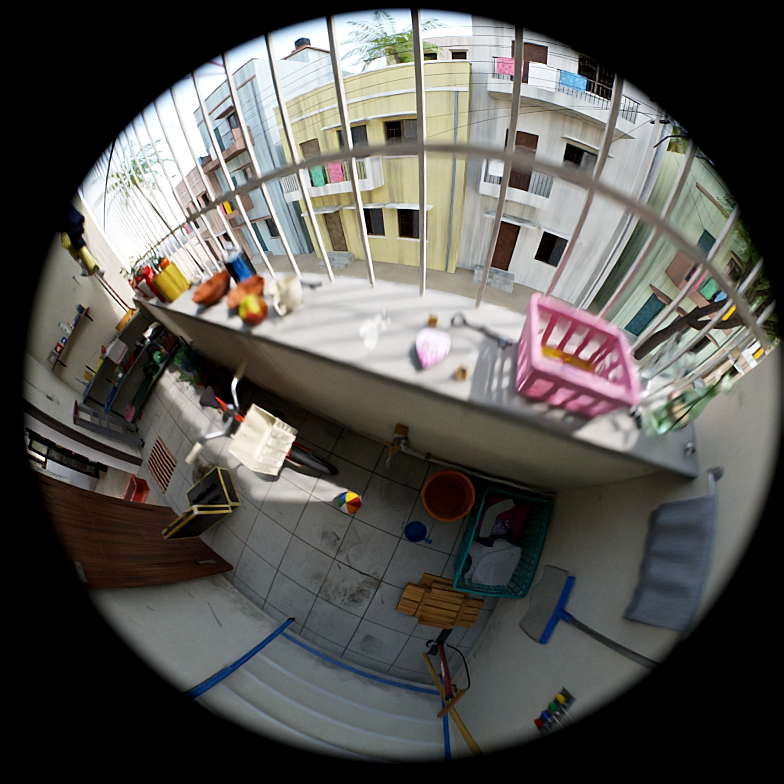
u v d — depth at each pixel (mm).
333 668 476
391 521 1061
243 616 575
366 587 864
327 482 1179
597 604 266
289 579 863
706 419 191
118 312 1036
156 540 542
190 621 292
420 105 122
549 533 744
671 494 243
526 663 282
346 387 645
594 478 540
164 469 1156
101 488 878
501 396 321
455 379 340
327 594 831
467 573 800
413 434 821
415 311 421
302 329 418
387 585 870
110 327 976
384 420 803
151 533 556
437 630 702
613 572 298
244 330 442
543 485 846
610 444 261
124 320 1140
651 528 244
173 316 938
